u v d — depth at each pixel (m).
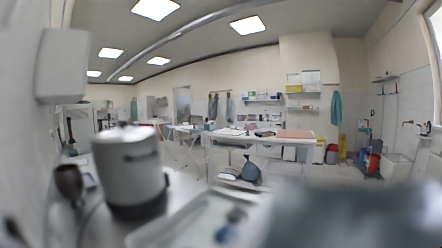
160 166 0.451
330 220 0.080
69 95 0.428
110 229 0.271
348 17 1.447
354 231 0.055
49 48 0.288
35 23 0.147
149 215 0.371
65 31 0.331
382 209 0.055
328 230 0.070
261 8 1.899
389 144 1.259
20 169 0.117
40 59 0.263
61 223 0.205
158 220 0.324
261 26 2.478
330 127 2.440
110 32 2.126
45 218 0.148
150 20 2.098
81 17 1.332
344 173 1.781
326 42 2.239
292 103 2.902
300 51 2.631
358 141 2.289
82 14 1.278
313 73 2.539
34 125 0.277
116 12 1.594
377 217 0.052
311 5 1.528
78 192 0.307
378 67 1.524
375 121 1.864
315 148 2.400
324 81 2.425
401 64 0.779
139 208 0.347
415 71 0.492
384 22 0.863
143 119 6.374
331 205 0.098
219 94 4.441
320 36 2.289
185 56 4.344
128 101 7.597
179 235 0.298
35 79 0.260
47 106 0.537
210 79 4.577
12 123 0.110
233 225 0.335
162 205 0.433
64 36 0.335
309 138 1.277
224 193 0.479
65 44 0.350
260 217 0.121
